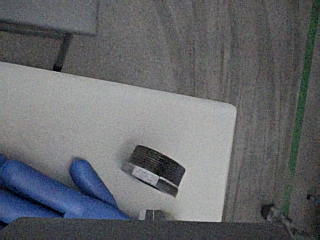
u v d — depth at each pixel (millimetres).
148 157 282
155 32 1164
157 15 1161
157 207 351
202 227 96
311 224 1920
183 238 87
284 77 1618
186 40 1247
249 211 1578
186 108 359
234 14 1375
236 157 1482
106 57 1068
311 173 1858
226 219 1490
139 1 1114
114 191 319
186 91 1274
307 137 1794
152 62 1171
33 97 266
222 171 402
